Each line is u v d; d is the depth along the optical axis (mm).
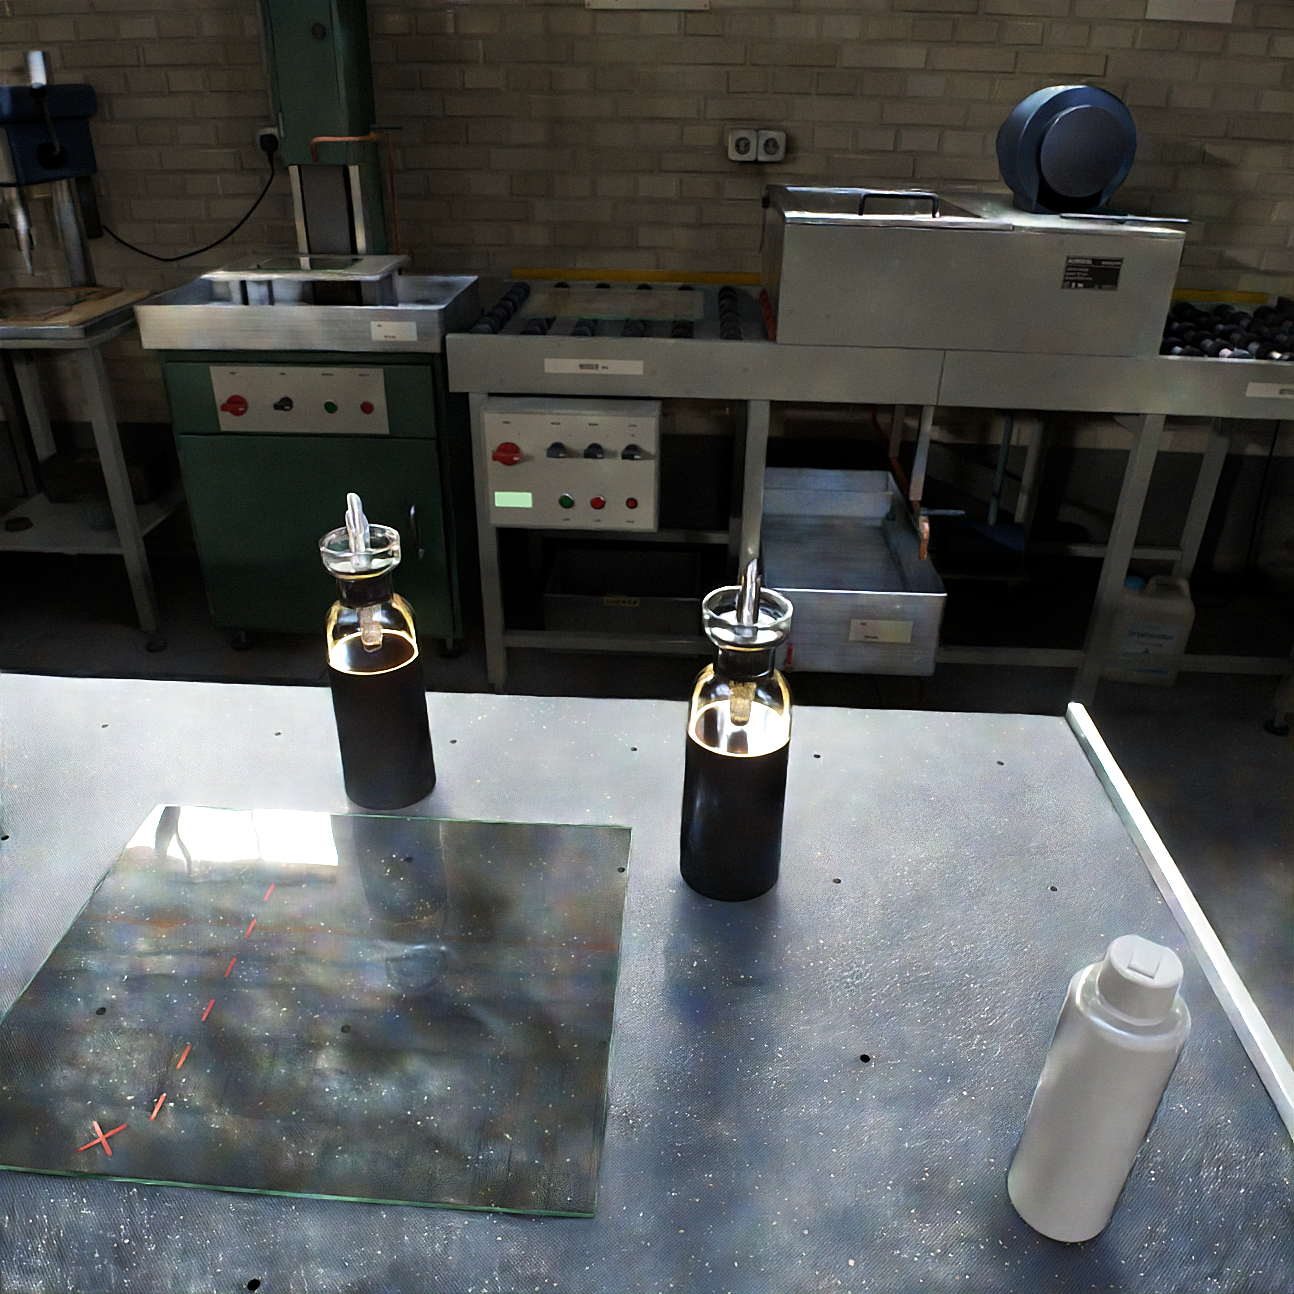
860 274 1966
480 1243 483
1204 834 2085
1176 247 1906
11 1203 493
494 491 2123
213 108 2585
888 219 1914
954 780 815
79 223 2614
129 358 2921
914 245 1934
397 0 2448
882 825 765
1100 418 2853
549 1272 472
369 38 2493
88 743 844
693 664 2675
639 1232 490
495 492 2124
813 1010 611
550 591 2702
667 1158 524
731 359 2059
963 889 704
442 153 2614
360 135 2396
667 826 761
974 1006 614
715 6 2422
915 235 1925
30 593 2996
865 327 2014
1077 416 2854
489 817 768
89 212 2650
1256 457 2877
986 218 1954
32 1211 490
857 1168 520
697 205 2647
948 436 2904
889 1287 467
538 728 873
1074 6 2376
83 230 2630
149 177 2674
